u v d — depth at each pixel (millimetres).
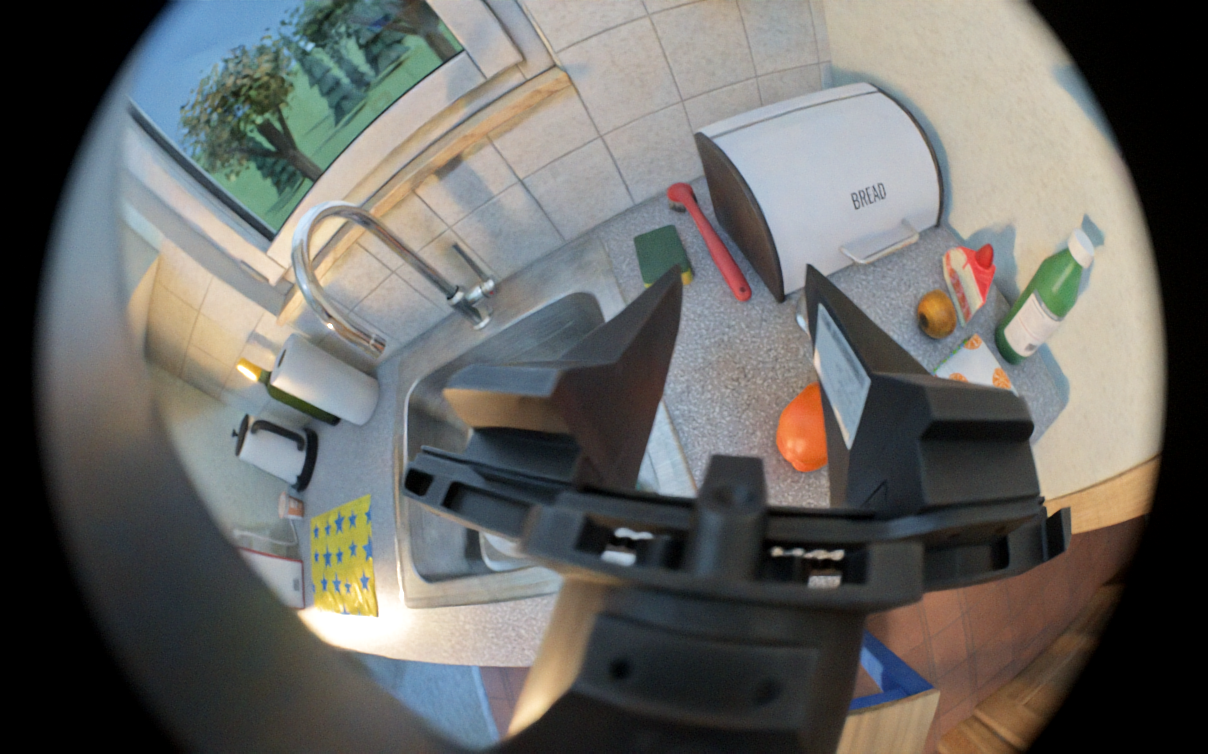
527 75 389
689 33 328
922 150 263
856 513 52
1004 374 211
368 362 717
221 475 556
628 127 451
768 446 342
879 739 129
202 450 518
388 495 545
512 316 582
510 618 370
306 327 573
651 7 291
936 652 535
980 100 140
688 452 376
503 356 636
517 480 75
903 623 664
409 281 582
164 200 228
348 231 444
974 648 443
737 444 357
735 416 370
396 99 364
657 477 377
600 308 512
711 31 325
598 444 79
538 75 395
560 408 62
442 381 651
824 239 336
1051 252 140
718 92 415
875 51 250
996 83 99
